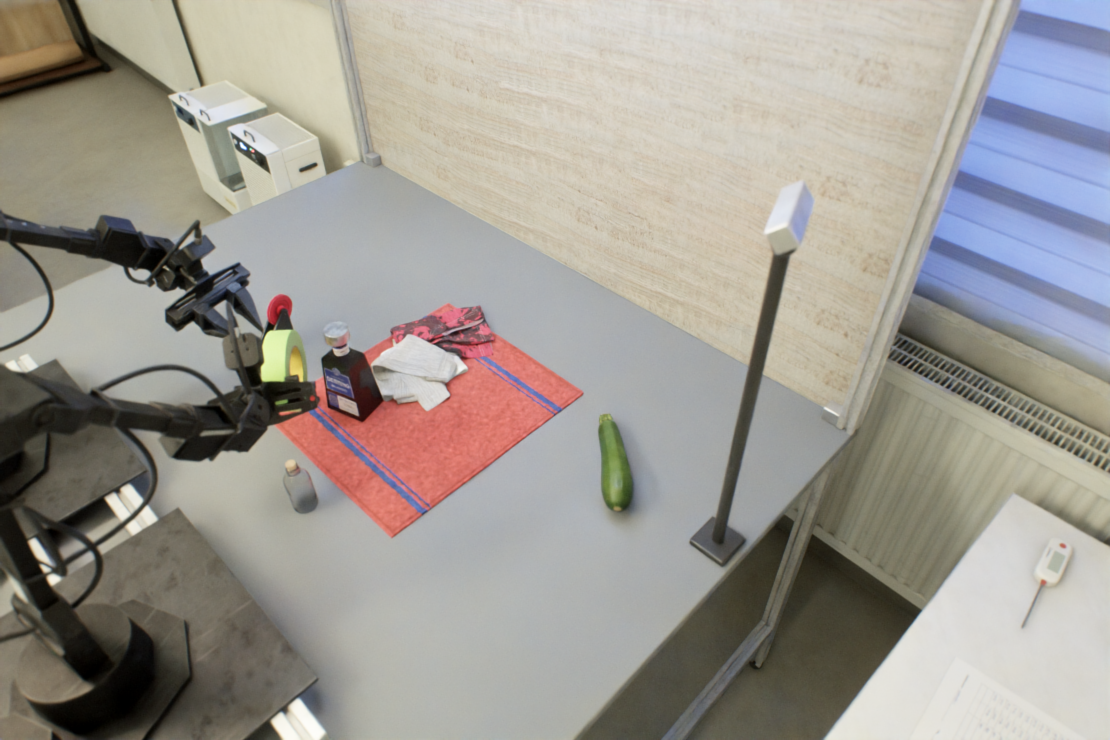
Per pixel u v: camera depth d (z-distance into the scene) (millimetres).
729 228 1301
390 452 1282
